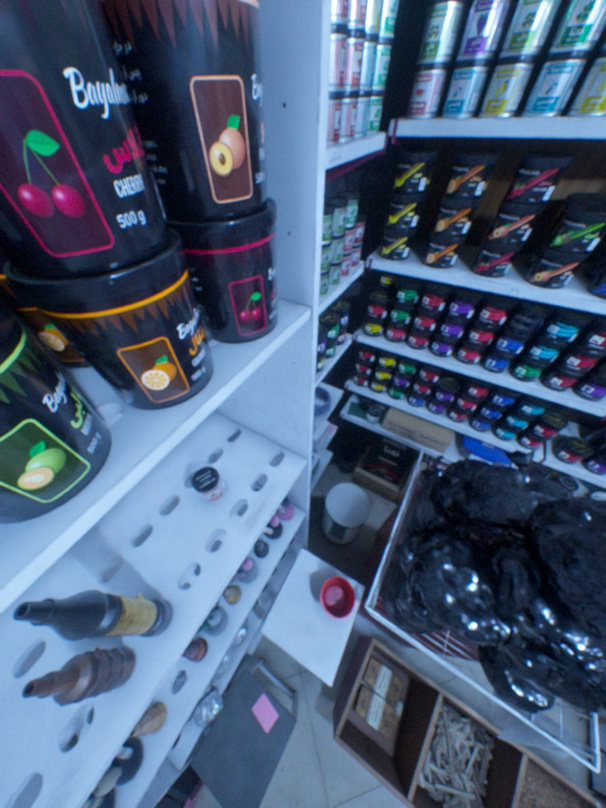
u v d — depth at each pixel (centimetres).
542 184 59.9
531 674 45.7
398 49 74.2
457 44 58.6
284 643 79.4
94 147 12.4
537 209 63.4
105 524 59.3
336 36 41.2
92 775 37.1
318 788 114.9
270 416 63.1
